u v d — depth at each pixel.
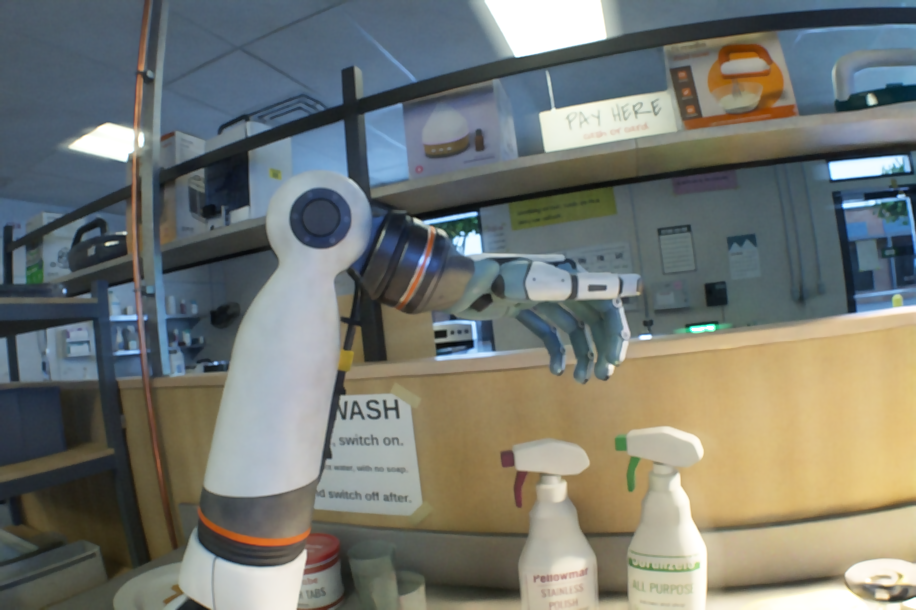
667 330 4.551
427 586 0.731
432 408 0.756
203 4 1.905
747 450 0.608
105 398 0.974
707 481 0.625
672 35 0.700
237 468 0.278
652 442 0.538
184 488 0.947
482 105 0.849
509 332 5.057
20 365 3.594
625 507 0.662
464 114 0.859
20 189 3.454
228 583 0.269
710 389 0.626
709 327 2.675
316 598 0.657
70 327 4.140
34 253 1.355
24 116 2.374
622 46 0.727
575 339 0.400
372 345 0.868
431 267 0.317
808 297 4.062
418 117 0.885
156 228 0.988
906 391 0.532
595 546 0.653
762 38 0.686
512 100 3.489
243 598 0.269
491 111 0.844
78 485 1.103
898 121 0.616
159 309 0.980
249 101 2.950
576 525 0.554
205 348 5.853
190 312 5.684
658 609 0.516
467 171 0.840
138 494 1.005
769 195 4.210
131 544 0.965
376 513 0.789
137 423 0.995
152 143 0.985
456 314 0.377
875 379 0.549
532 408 0.706
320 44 2.448
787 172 4.144
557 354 0.400
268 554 0.281
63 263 1.396
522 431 0.711
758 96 0.695
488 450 0.728
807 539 0.556
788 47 2.713
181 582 0.285
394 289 0.318
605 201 4.725
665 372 0.646
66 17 1.685
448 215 5.276
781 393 0.593
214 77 2.567
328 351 0.303
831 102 3.616
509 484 0.718
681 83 0.744
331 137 3.794
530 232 4.977
